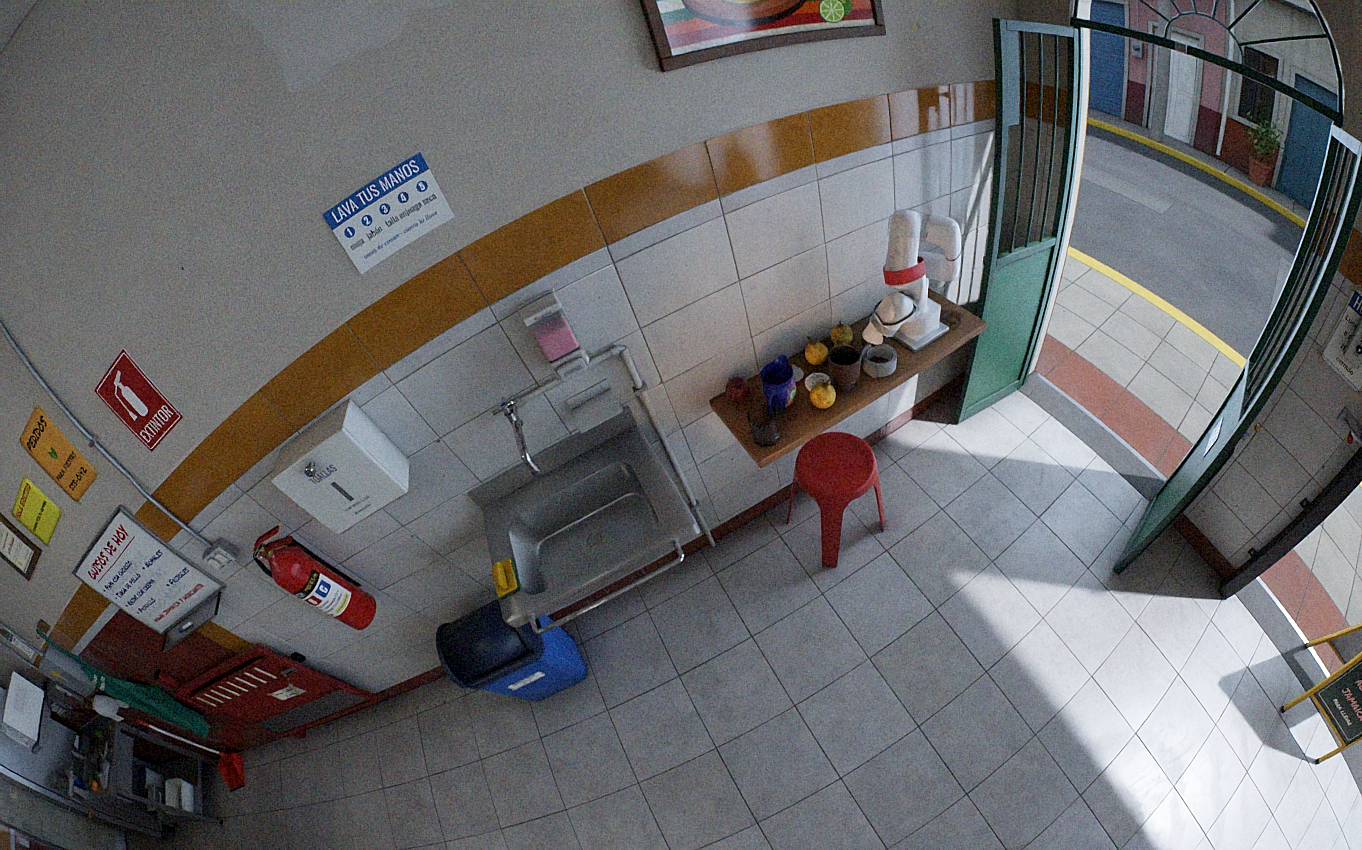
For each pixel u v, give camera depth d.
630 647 1.751
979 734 1.146
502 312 0.991
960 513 1.730
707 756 1.382
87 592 0.648
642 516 1.299
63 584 0.565
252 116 0.479
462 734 1.603
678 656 1.679
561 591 1.046
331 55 0.495
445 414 1.079
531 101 0.737
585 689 1.664
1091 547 1.405
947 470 1.883
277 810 1.316
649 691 1.606
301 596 0.995
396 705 1.744
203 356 0.673
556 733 1.552
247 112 0.468
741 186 1.039
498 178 0.810
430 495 1.203
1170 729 0.795
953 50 0.961
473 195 0.809
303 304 0.756
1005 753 1.062
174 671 1.039
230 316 0.671
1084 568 1.367
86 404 0.498
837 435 1.643
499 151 0.776
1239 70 0.335
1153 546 1.270
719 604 1.788
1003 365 1.842
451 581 1.454
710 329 1.278
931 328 1.351
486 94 0.690
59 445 0.462
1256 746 0.490
